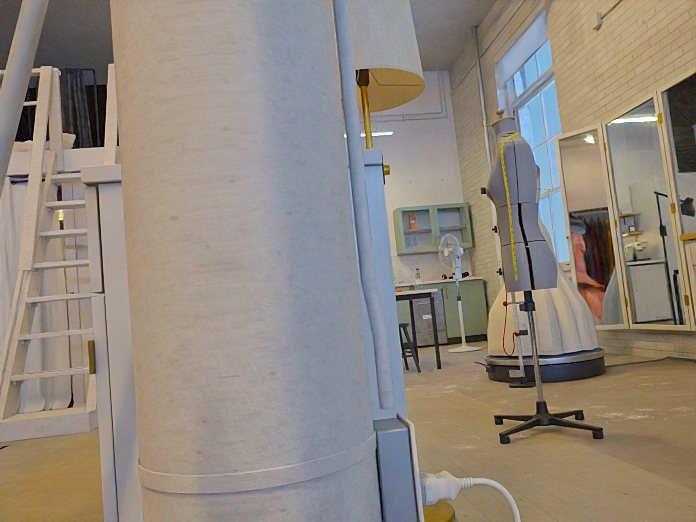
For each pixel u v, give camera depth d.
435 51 8.269
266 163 0.517
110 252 0.787
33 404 4.999
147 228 0.526
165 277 0.512
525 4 6.291
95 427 3.869
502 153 2.570
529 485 1.886
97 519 1.968
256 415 0.491
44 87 5.079
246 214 0.507
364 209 0.634
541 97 6.529
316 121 0.556
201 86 0.514
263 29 0.531
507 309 4.178
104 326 0.779
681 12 4.022
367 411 0.575
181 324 0.503
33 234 4.488
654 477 1.847
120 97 0.564
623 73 4.715
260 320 0.500
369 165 0.843
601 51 4.988
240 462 0.486
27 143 5.335
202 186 0.507
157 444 0.514
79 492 2.328
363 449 0.547
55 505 2.180
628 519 1.540
